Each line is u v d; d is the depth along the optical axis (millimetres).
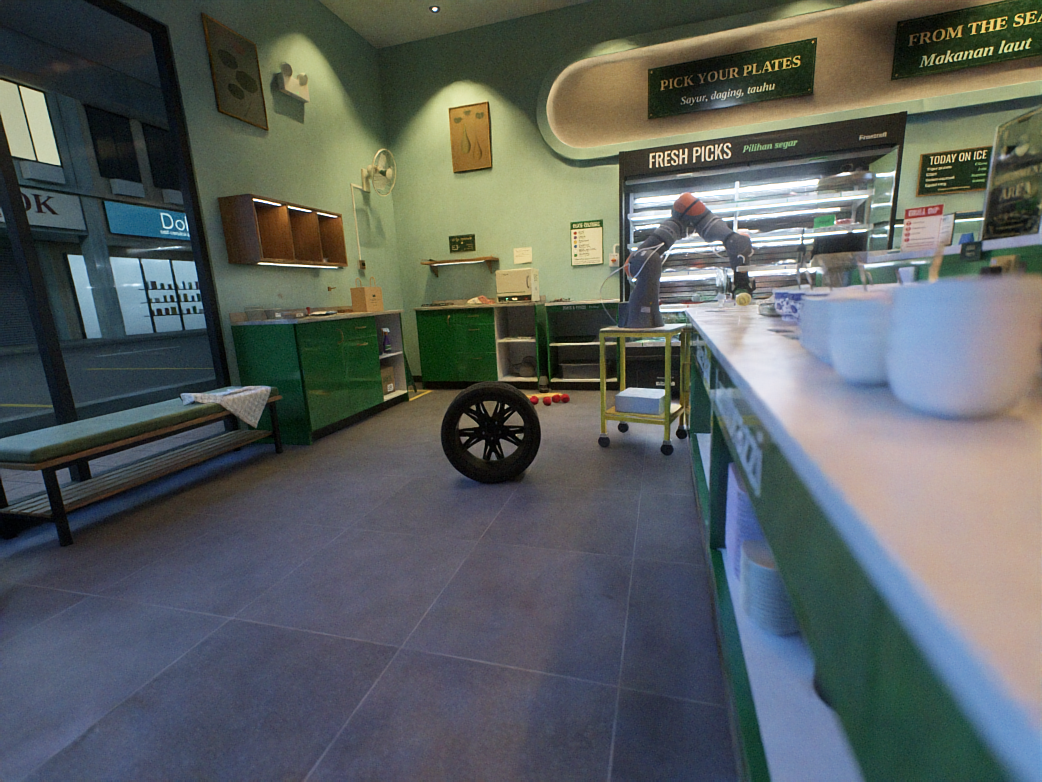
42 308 2380
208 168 3194
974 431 427
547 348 5142
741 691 869
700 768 997
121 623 1561
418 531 2051
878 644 292
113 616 1599
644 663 1274
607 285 4852
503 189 4950
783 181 4129
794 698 850
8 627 1580
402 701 1195
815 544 410
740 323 1621
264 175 3632
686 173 3781
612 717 1121
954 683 196
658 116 4399
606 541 1890
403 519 2170
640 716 1120
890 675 277
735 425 866
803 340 818
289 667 1328
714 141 3654
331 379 3547
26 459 1991
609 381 4617
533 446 2477
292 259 3541
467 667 1291
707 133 4292
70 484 2505
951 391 448
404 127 5110
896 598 243
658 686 1200
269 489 2611
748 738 781
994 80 3751
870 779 304
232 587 1720
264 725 1153
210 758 1079
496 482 2521
